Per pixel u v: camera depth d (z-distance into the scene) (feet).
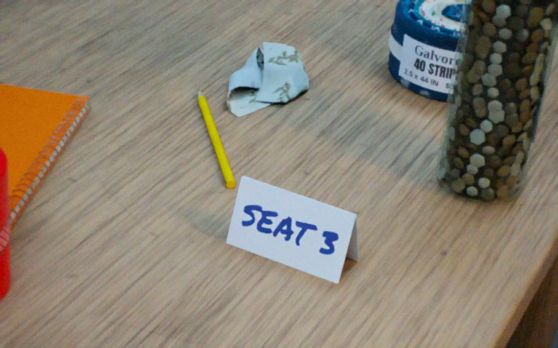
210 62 3.839
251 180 2.933
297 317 2.747
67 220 3.005
